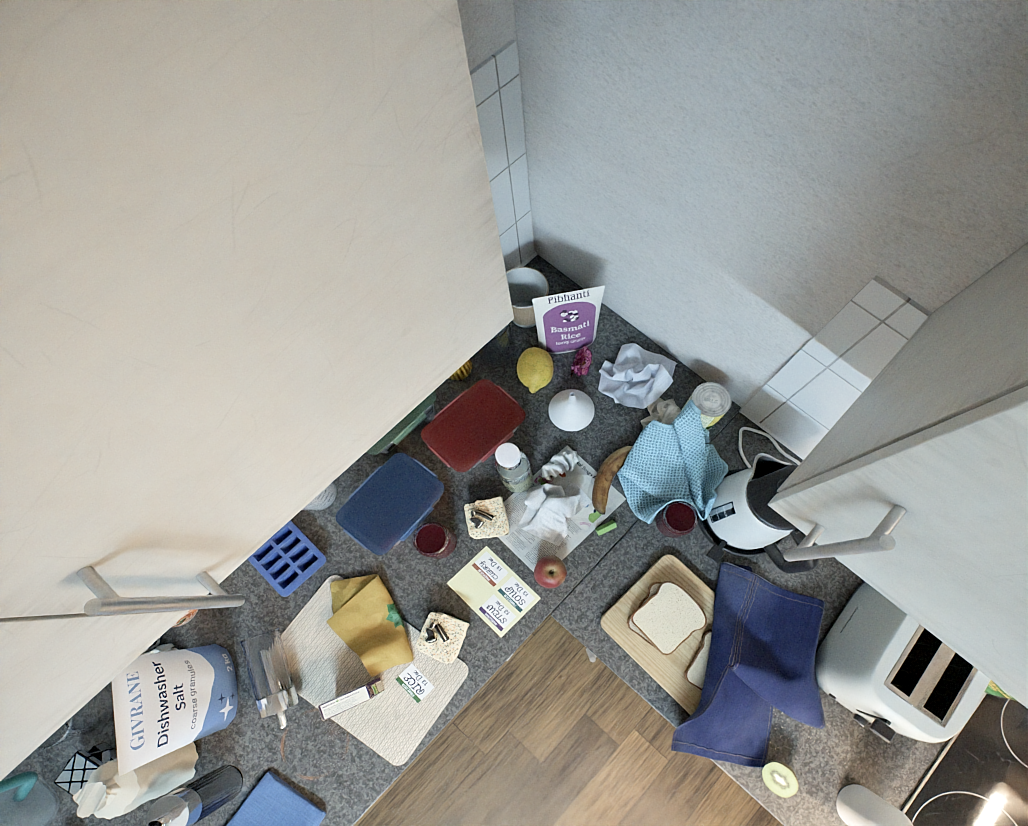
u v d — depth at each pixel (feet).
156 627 1.685
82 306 0.833
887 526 1.286
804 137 1.902
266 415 1.357
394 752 3.123
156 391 1.051
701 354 3.556
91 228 0.767
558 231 3.586
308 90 0.860
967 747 3.149
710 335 3.305
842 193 1.969
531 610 3.353
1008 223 1.666
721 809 5.650
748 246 2.501
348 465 1.892
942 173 1.684
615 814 5.629
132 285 0.869
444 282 1.536
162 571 1.496
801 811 3.070
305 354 1.305
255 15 0.733
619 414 3.708
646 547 3.464
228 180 0.865
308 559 3.366
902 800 3.090
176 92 0.728
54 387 0.891
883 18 1.479
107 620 1.464
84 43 0.626
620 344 3.851
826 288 2.375
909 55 1.504
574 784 5.701
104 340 0.898
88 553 1.226
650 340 3.862
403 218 1.228
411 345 1.643
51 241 0.741
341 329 1.340
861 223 2.011
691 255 2.834
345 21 0.827
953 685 2.731
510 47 2.461
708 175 2.335
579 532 3.485
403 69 0.960
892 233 1.957
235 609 3.339
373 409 1.745
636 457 3.491
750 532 3.014
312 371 1.371
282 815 3.016
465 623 3.207
